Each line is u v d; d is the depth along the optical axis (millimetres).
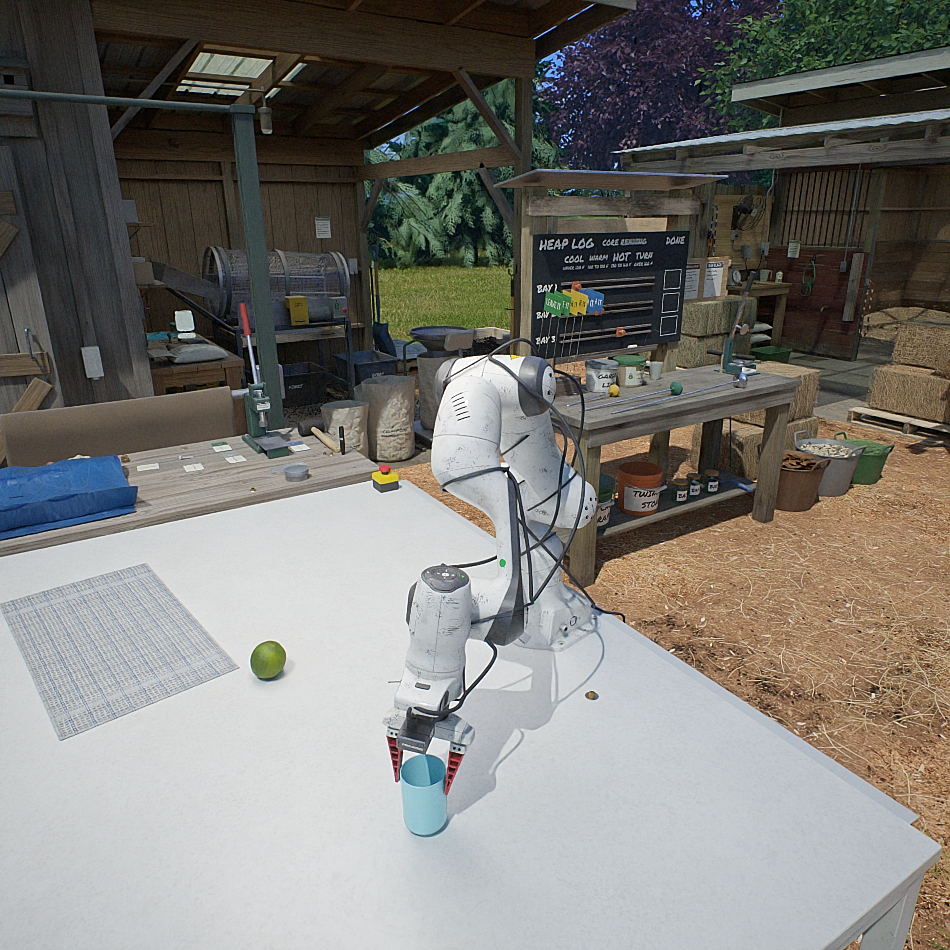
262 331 3139
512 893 987
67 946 919
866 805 1130
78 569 1904
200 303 6900
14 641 1582
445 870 1022
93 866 1032
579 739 1276
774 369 5045
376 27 4235
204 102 6077
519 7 4727
